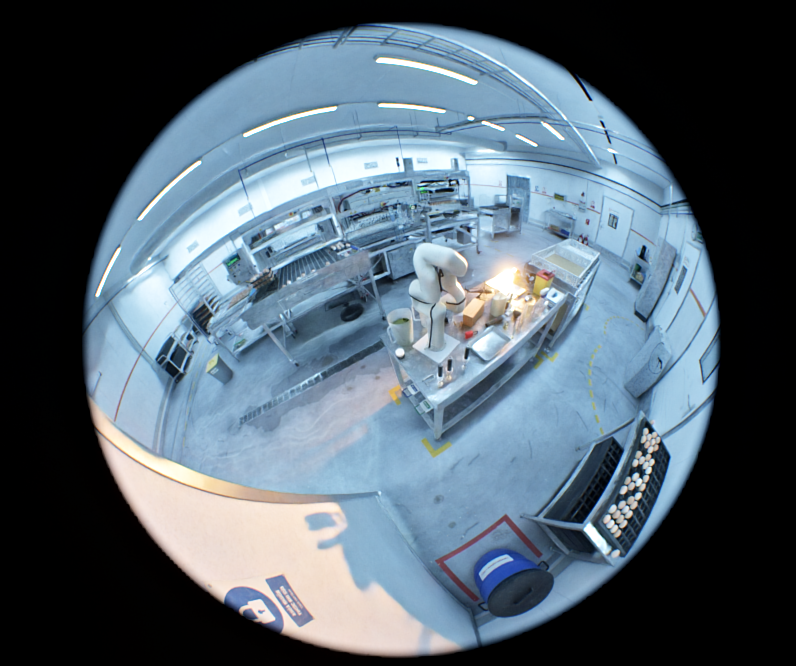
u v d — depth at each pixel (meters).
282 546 0.212
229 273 1.782
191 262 3.608
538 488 0.977
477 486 1.152
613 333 1.755
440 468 1.326
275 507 0.316
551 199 4.322
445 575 0.623
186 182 0.897
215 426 1.782
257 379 2.333
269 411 1.926
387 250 2.927
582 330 1.956
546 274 1.254
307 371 2.298
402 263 3.236
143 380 1.403
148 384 1.552
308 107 1.042
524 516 0.807
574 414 1.300
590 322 2.012
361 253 1.890
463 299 0.892
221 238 3.973
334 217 2.263
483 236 4.846
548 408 1.441
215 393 2.245
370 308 3.015
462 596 0.413
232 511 0.180
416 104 1.576
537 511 0.834
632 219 1.830
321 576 0.198
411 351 1.124
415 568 0.577
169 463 0.103
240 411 1.955
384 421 1.710
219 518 0.133
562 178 3.342
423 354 1.094
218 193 1.801
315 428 1.732
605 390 1.308
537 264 1.603
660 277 0.942
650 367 0.799
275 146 1.927
